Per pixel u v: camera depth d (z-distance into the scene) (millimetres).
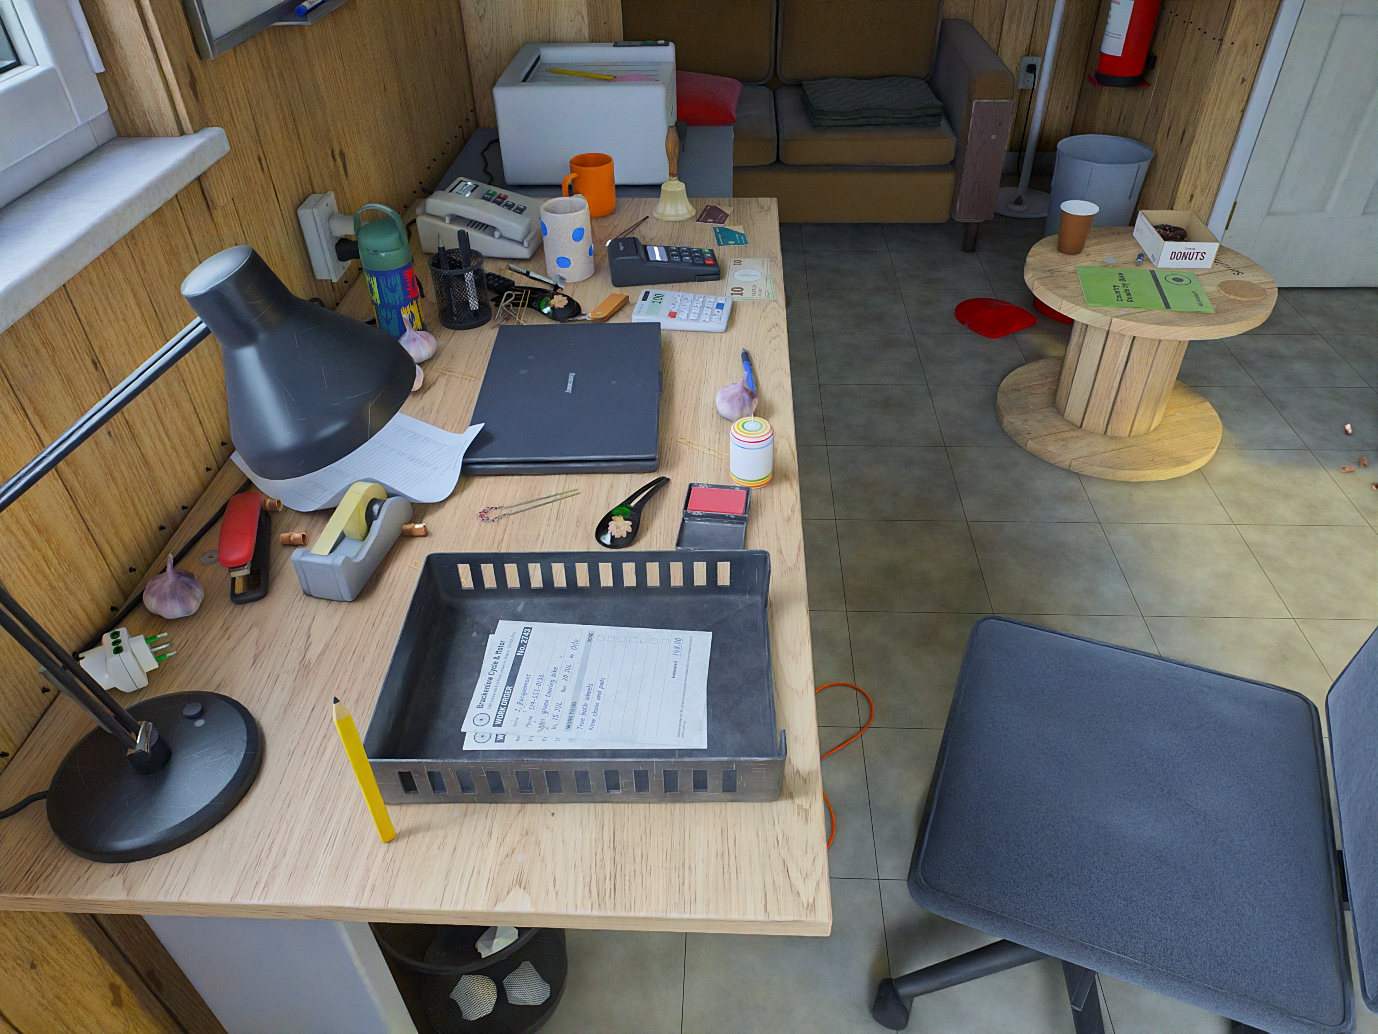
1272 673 1853
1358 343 2841
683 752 839
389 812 802
